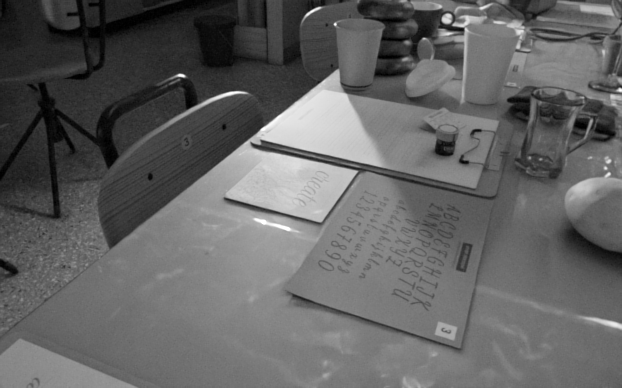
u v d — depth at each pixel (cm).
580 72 104.5
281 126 77.6
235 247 52.8
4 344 41.0
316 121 79.5
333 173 66.1
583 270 50.6
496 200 61.6
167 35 409.2
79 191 204.1
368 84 93.3
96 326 43.2
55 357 39.7
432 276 49.3
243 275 49.1
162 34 411.6
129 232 65.3
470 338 42.8
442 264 50.8
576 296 47.4
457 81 98.5
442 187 63.6
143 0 443.4
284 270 49.9
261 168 67.0
